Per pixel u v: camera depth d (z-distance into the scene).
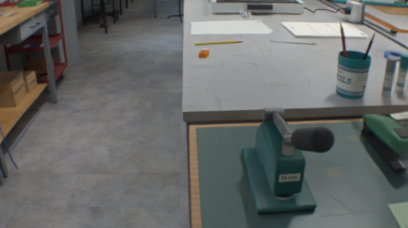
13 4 2.845
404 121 0.695
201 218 0.511
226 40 1.283
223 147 0.684
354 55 0.849
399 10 1.963
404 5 2.087
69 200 1.916
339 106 0.788
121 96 3.193
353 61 0.781
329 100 0.817
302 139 0.396
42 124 2.729
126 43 4.761
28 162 2.246
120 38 5.010
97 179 2.099
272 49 1.181
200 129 0.748
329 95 0.843
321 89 0.876
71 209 1.849
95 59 4.179
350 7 1.565
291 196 0.529
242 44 1.235
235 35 1.346
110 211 1.845
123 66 3.920
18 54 3.598
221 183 0.585
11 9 2.600
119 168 2.205
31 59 3.421
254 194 0.539
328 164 0.622
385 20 1.680
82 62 4.095
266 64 1.046
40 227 1.709
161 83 3.451
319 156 0.647
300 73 0.978
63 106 3.025
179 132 2.604
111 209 1.860
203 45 1.228
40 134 2.586
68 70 3.860
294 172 0.499
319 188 0.563
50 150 2.386
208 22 1.537
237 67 1.024
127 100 3.114
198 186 0.580
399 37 1.374
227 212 0.521
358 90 0.809
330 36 1.312
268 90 0.874
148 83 3.457
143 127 2.677
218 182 0.588
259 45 1.224
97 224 1.752
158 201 1.925
